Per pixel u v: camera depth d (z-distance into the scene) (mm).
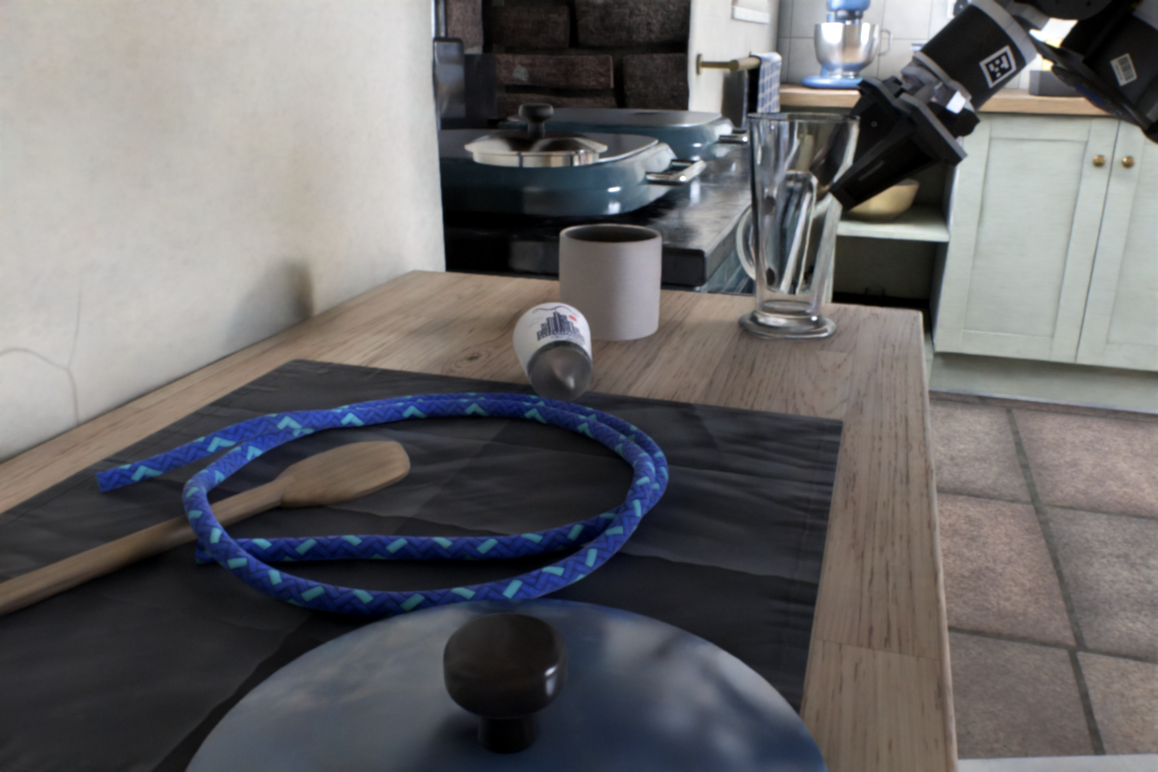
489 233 1045
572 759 251
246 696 292
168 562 385
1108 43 636
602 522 401
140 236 560
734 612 355
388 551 382
